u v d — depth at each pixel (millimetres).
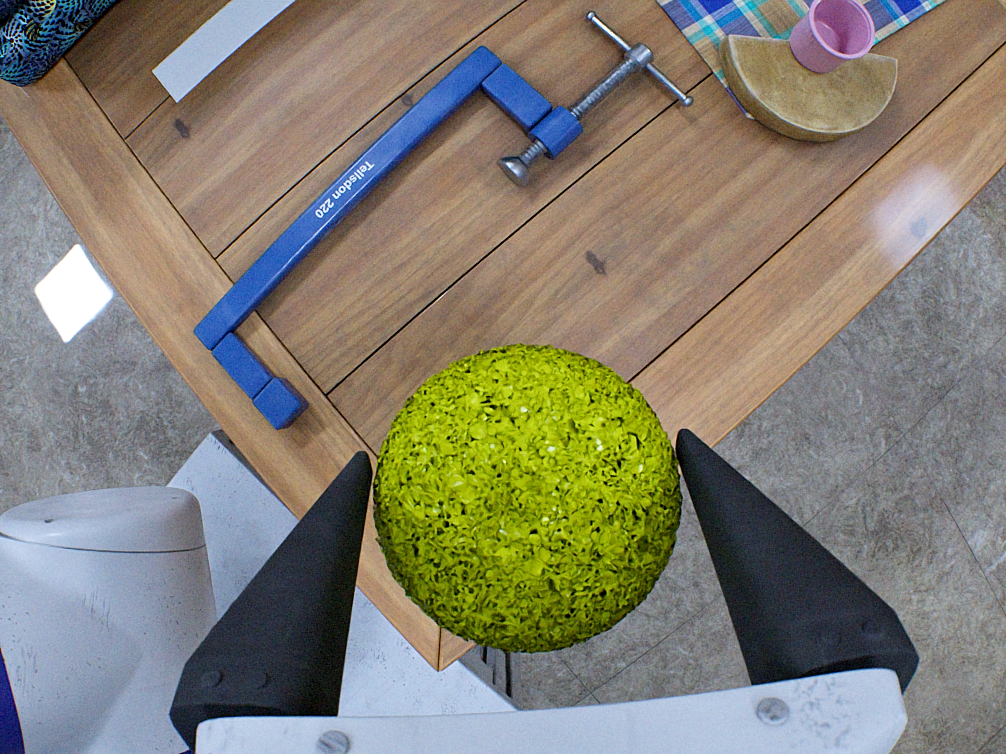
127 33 468
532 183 477
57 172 473
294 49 471
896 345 1264
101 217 476
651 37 472
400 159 466
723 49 454
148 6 467
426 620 491
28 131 471
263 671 132
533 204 478
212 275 479
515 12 471
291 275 479
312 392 483
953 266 1257
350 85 473
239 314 465
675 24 470
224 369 482
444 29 471
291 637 142
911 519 1281
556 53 472
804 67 443
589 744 108
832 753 102
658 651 1290
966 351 1265
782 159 477
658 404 485
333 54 471
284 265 464
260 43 470
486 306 481
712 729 108
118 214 476
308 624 147
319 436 485
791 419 1270
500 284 480
